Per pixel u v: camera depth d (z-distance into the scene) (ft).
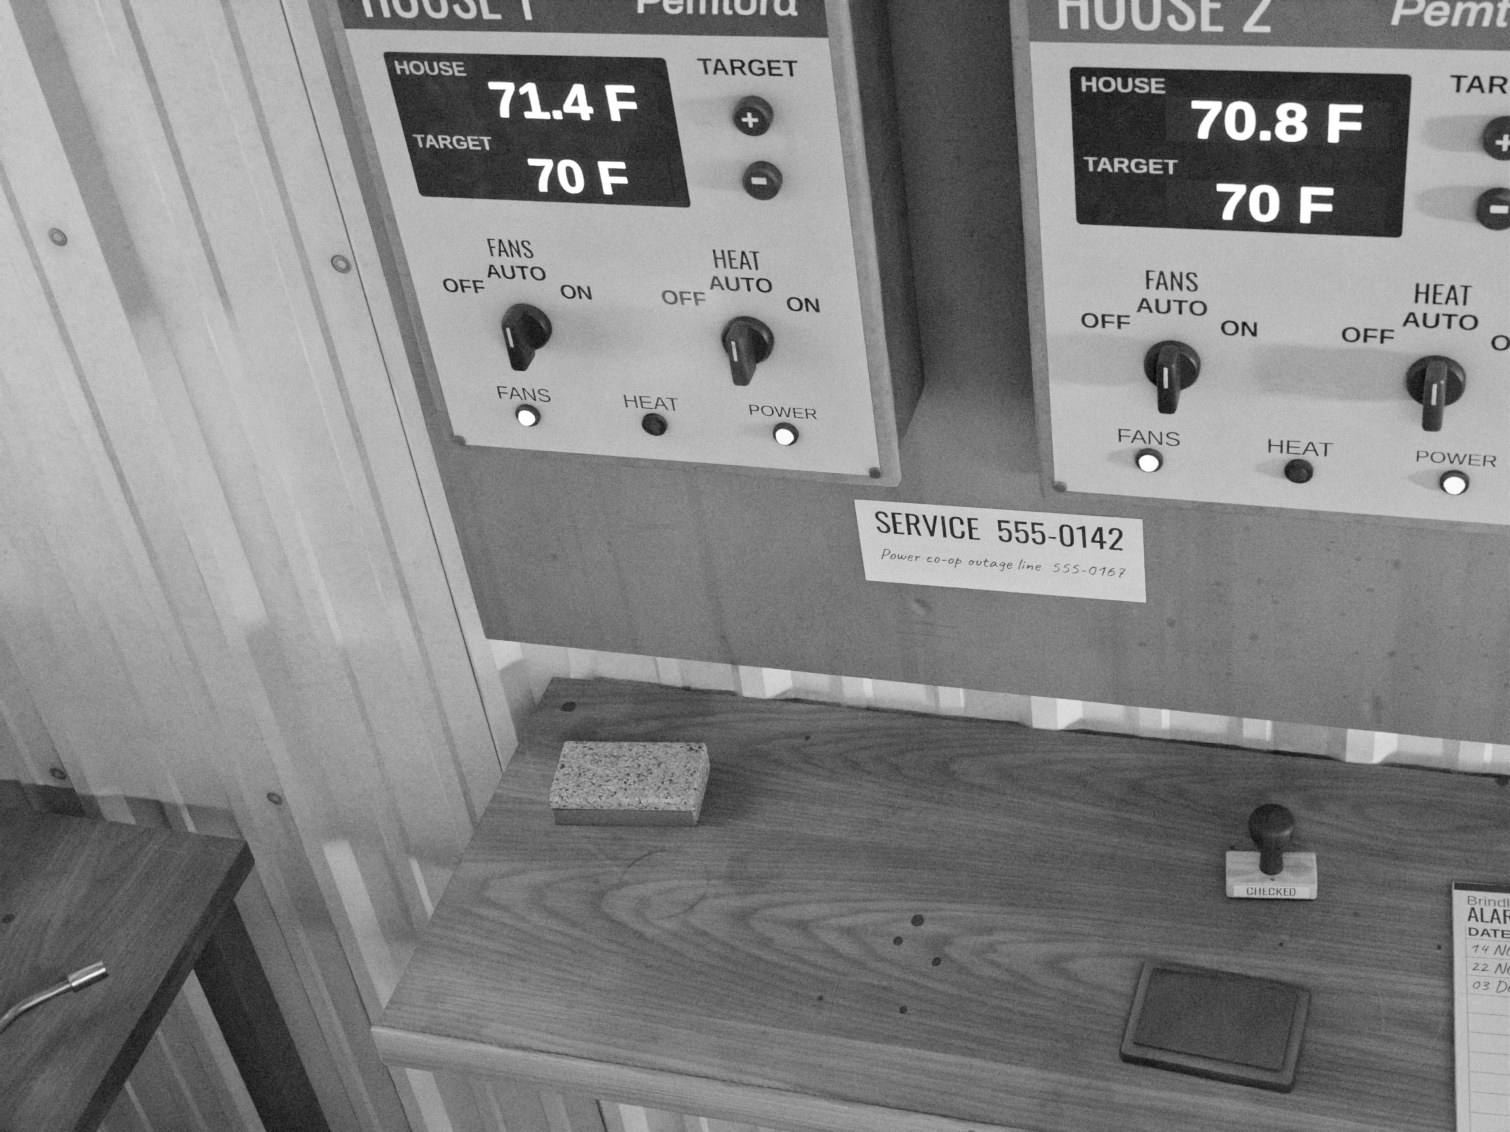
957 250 4.657
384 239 5.067
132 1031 5.820
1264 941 4.993
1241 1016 4.787
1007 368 4.819
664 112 4.219
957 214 4.600
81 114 5.235
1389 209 3.931
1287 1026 4.753
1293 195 3.964
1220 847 5.217
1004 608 5.276
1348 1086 4.678
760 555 5.384
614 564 5.542
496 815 5.596
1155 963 4.939
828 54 4.040
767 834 5.430
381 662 6.235
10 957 6.067
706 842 5.436
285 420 5.718
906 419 4.755
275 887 7.076
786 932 5.188
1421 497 4.311
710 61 4.118
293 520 5.938
